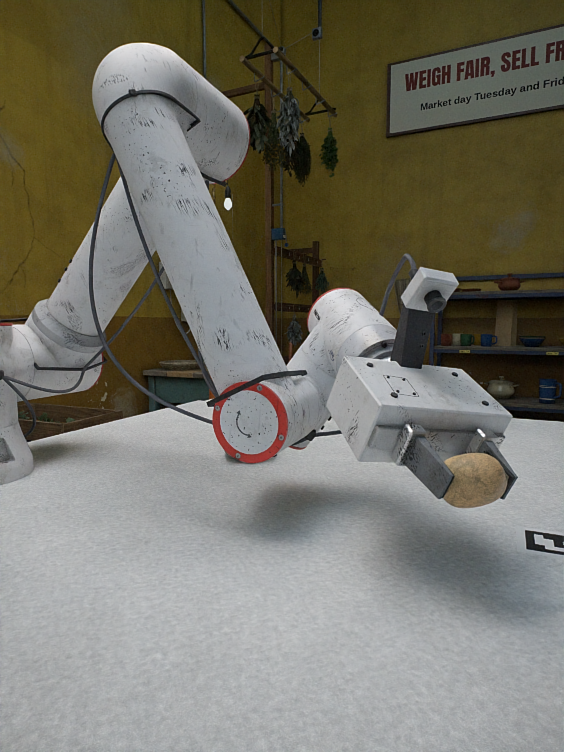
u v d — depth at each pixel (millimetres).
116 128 511
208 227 502
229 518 546
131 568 435
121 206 677
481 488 355
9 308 2126
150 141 502
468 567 436
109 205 687
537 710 275
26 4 2133
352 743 253
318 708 276
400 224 3976
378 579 415
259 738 257
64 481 675
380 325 512
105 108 515
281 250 3379
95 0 2461
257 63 3908
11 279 2128
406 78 3825
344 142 4107
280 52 2346
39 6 2188
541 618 360
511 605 377
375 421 391
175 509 573
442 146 3785
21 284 2171
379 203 4032
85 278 715
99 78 522
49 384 757
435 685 294
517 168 3582
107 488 646
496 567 435
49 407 2152
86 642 334
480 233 3729
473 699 283
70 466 746
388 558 453
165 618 361
